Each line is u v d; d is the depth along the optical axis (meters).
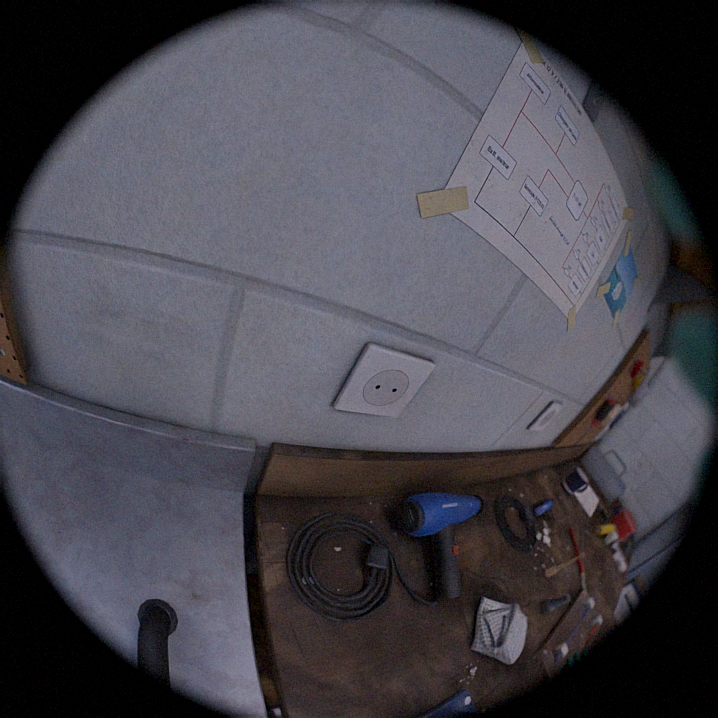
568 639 0.197
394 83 0.100
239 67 0.075
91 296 0.132
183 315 0.170
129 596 0.131
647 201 0.172
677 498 0.517
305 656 0.165
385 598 0.260
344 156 0.131
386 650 0.195
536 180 0.155
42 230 0.082
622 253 0.227
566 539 0.477
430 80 0.099
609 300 0.284
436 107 0.114
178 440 0.227
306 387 0.245
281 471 0.300
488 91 0.104
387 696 0.134
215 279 0.162
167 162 0.102
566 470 0.840
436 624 0.241
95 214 0.100
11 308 0.094
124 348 0.169
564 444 0.643
